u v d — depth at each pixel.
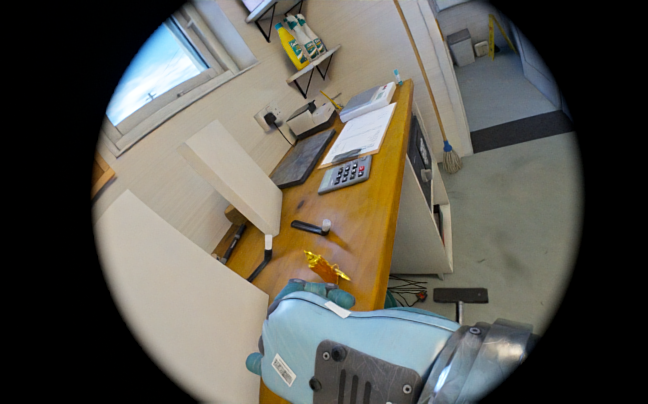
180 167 0.659
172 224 0.614
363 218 0.427
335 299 0.136
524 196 1.174
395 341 0.071
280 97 1.105
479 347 0.055
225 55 1.002
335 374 0.073
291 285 0.131
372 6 1.162
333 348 0.075
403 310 0.085
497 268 1.002
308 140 0.940
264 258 0.488
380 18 1.199
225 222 0.760
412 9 1.114
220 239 0.734
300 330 0.085
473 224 1.244
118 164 0.510
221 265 0.344
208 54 0.958
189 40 0.889
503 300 0.890
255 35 1.017
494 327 0.058
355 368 0.070
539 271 0.876
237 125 0.866
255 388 0.271
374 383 0.065
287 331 0.087
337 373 0.072
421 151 0.878
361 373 0.068
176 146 0.657
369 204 0.448
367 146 0.637
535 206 1.094
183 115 0.687
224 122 0.818
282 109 1.103
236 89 0.885
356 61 1.428
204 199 0.711
